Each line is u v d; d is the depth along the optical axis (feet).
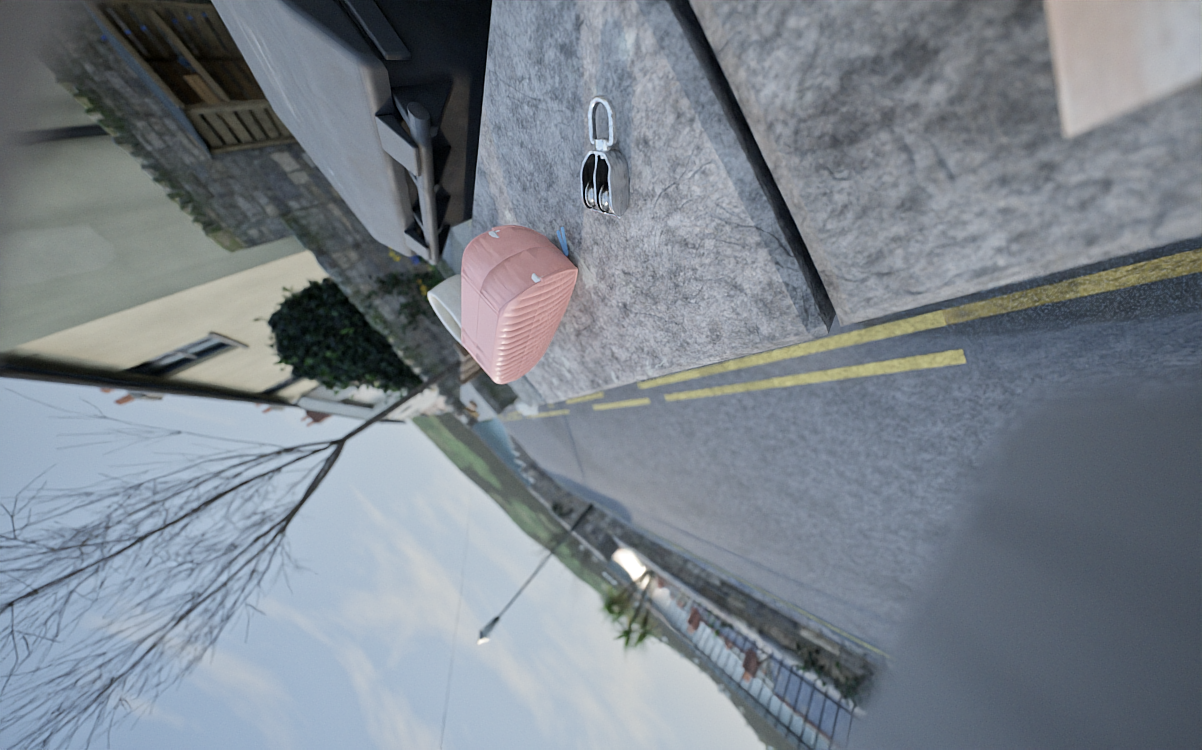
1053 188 0.362
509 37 0.732
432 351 12.057
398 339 11.433
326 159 1.659
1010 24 0.312
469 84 1.353
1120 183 0.326
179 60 7.942
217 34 9.353
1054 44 0.223
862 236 0.536
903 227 0.489
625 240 0.934
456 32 1.226
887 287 0.558
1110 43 0.206
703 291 0.866
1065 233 0.377
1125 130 0.304
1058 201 0.365
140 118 8.122
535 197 1.081
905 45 0.371
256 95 9.701
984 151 0.382
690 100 0.578
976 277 0.465
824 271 0.632
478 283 0.940
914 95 0.393
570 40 0.644
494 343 1.076
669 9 0.520
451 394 12.255
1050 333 2.227
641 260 0.945
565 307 1.371
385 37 1.016
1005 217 0.405
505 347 1.101
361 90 1.062
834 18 0.395
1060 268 0.413
